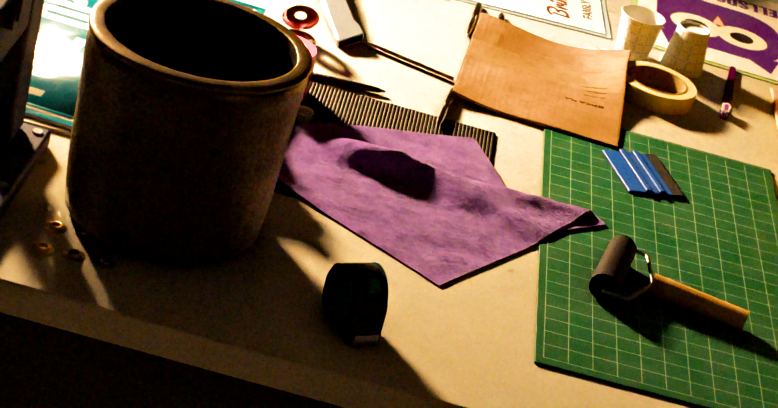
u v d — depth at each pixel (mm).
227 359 1696
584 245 2022
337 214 1943
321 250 1875
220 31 1866
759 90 2561
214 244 1772
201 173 1718
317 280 1822
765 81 2597
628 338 1870
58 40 2125
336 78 2223
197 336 1688
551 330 1846
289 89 1728
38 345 1745
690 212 2161
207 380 1742
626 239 1989
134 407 1936
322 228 1915
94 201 1755
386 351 1742
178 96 1673
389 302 1820
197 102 1676
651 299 1953
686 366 1850
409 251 1914
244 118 1701
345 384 1694
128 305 1699
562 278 1944
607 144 2263
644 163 2229
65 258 1742
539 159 2189
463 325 1818
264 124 1721
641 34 2508
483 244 1963
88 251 1763
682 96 2408
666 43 2621
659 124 2370
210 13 1854
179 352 1698
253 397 1745
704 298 1935
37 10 1809
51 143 1927
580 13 2638
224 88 1675
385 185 2023
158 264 1774
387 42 2379
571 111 2319
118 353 1739
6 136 1848
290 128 1777
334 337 1740
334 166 2032
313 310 1772
